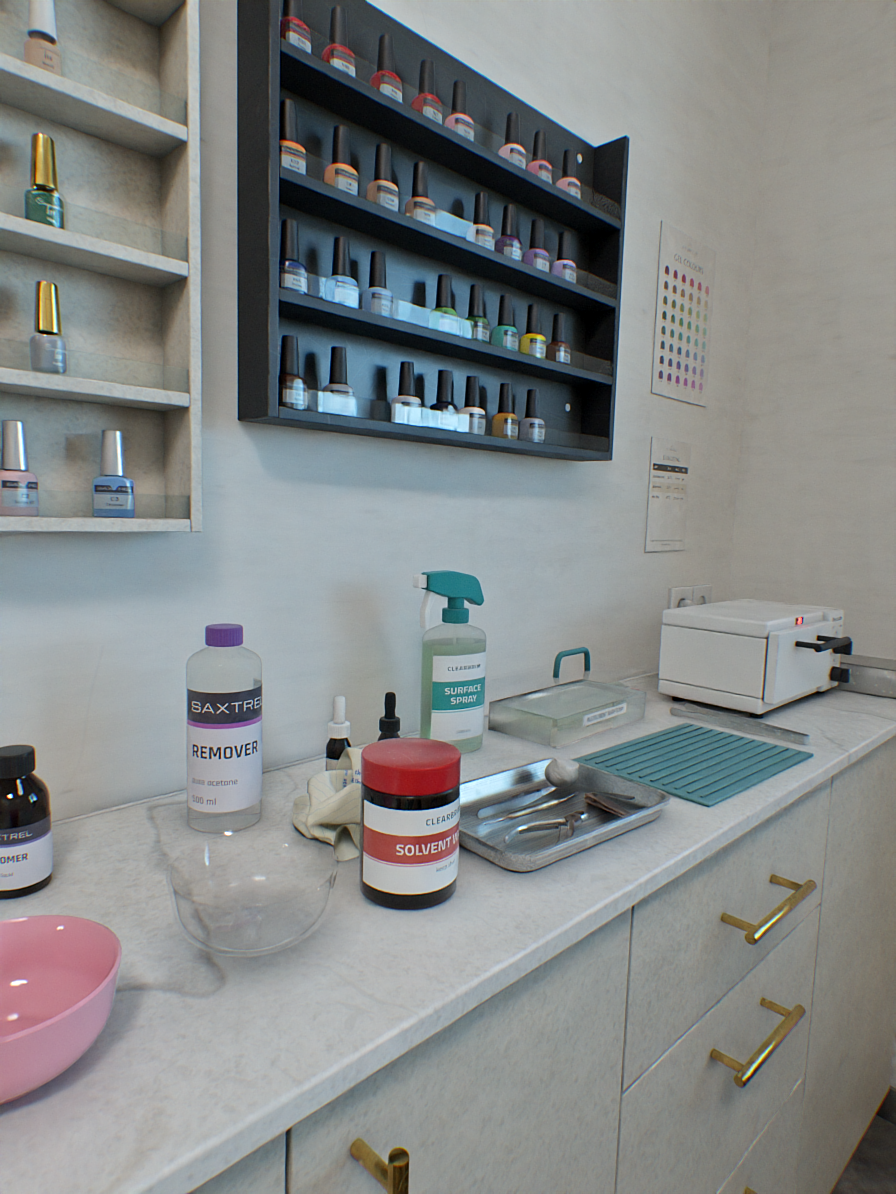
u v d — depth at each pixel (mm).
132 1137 351
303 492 856
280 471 832
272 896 572
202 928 526
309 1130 416
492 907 565
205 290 751
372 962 492
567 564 1227
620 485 1314
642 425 1345
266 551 829
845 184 1454
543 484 1162
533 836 691
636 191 1259
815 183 1492
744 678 1126
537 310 1049
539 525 1166
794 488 1554
